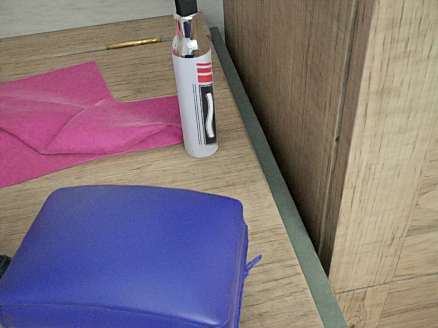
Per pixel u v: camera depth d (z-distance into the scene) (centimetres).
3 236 35.9
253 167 40.0
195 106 37.7
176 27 34.2
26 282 22.9
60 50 58.7
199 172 40.0
